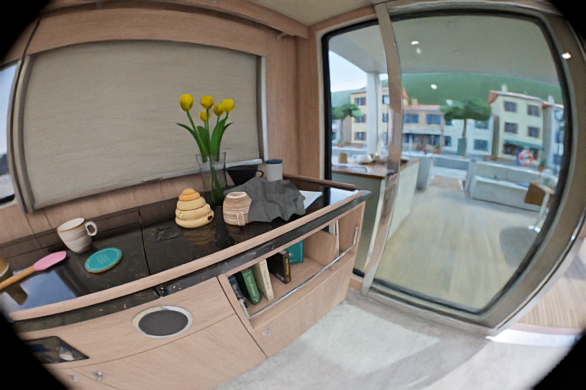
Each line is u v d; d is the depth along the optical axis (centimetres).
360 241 118.5
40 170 21.1
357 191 68.1
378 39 98.3
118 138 42.1
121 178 45.7
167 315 21.1
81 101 27.7
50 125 21.0
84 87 26.4
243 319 35.8
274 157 96.2
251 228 40.5
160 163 55.4
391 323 72.0
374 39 99.4
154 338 18.8
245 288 47.8
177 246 31.3
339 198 60.5
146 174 52.3
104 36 20.1
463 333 48.7
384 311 82.1
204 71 56.6
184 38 41.4
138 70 38.5
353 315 82.6
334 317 82.5
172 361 20.5
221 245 33.0
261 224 42.6
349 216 74.7
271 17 56.9
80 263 18.3
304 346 63.1
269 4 50.2
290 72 88.5
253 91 75.3
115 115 38.9
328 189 71.5
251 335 39.9
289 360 54.1
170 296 22.4
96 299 12.0
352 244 75.4
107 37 21.2
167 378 17.7
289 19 63.7
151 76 43.0
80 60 20.1
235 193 44.8
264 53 67.3
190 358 24.3
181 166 61.6
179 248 30.6
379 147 209.2
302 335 70.5
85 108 29.8
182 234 36.2
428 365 37.4
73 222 23.1
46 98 16.1
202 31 44.4
